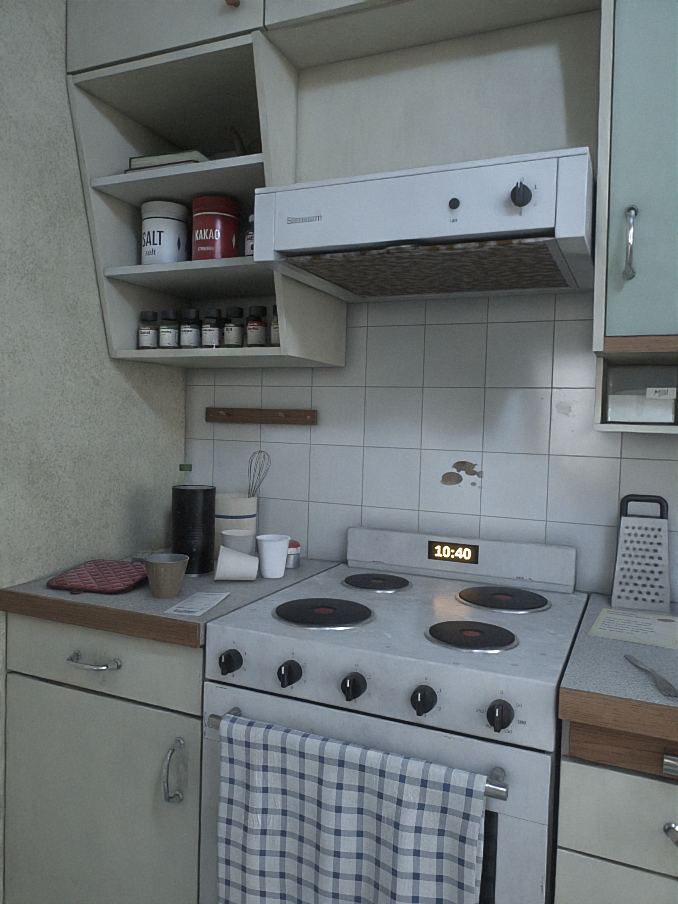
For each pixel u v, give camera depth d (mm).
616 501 1503
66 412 1563
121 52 1448
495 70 1292
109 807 1331
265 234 1301
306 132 1455
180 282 1676
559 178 1084
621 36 1093
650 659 1096
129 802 1311
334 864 1046
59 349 1537
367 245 1237
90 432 1633
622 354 1269
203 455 1940
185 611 1286
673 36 1066
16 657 1423
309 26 1297
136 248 1718
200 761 1243
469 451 1632
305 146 1457
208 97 1557
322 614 1268
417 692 1031
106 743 1330
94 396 1640
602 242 1173
